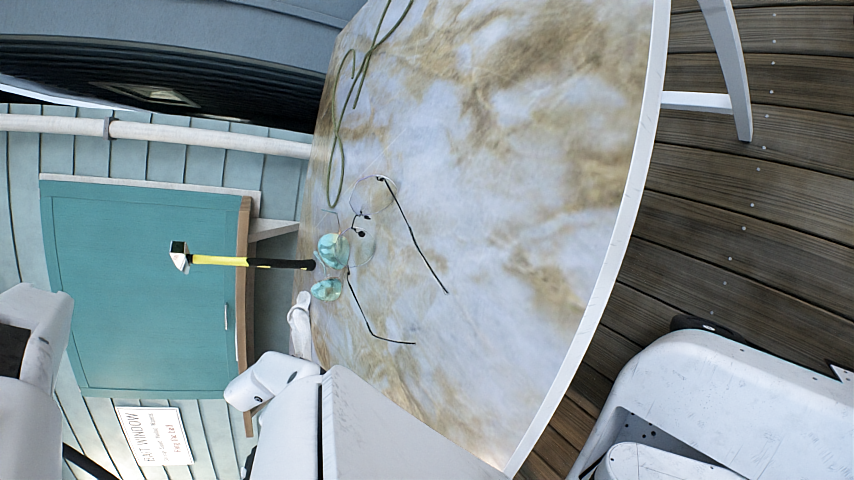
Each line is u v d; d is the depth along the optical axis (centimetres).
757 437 23.1
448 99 25.4
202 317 108.2
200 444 126.8
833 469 13.0
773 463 20.0
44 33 50.8
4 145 53.3
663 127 66.9
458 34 24.4
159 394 105.4
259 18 88.8
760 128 44.0
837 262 29.9
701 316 56.9
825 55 27.5
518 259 18.1
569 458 83.3
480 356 20.2
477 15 22.0
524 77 17.9
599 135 13.5
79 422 89.9
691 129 59.9
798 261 37.5
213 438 130.4
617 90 12.4
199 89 173.5
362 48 49.8
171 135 81.6
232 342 117.3
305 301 70.3
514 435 16.6
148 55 88.2
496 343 19.1
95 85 141.8
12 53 61.7
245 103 224.1
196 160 95.1
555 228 15.9
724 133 52.2
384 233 34.9
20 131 53.5
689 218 61.5
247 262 57.1
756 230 46.3
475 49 22.3
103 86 146.8
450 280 23.9
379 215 36.5
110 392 92.9
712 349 33.1
